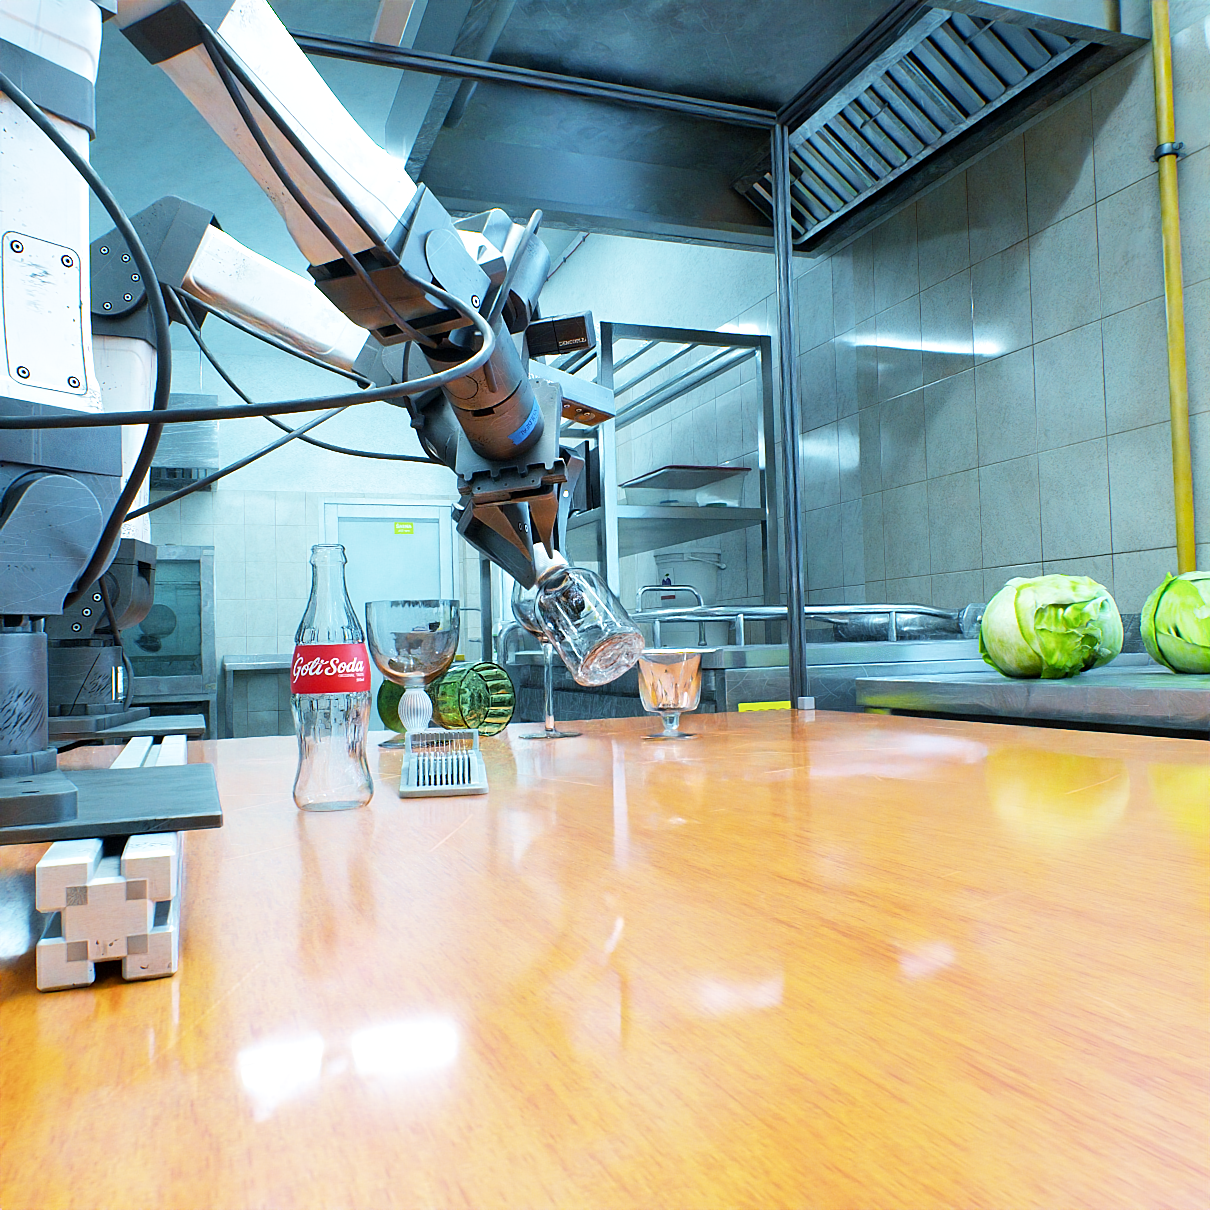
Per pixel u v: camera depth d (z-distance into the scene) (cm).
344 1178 21.0
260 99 54.2
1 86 42.9
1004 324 272.8
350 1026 29.5
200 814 38.6
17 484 43.8
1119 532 239.5
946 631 237.8
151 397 95.9
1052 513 258.2
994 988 31.2
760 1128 22.6
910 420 309.2
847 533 340.0
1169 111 219.3
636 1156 21.5
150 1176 21.3
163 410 41.9
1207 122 217.4
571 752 105.2
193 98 56.8
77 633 90.0
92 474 46.2
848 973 32.9
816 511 356.9
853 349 335.6
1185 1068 25.1
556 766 93.1
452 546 836.1
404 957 36.0
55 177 46.4
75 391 46.1
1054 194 256.3
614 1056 26.8
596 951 36.1
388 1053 27.4
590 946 36.7
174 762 64.0
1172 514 226.4
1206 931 36.4
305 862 53.1
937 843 53.4
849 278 337.1
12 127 45.0
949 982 31.8
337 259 65.0
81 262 47.3
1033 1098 23.7
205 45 52.6
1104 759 86.8
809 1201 19.6
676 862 50.5
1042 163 259.8
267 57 56.1
